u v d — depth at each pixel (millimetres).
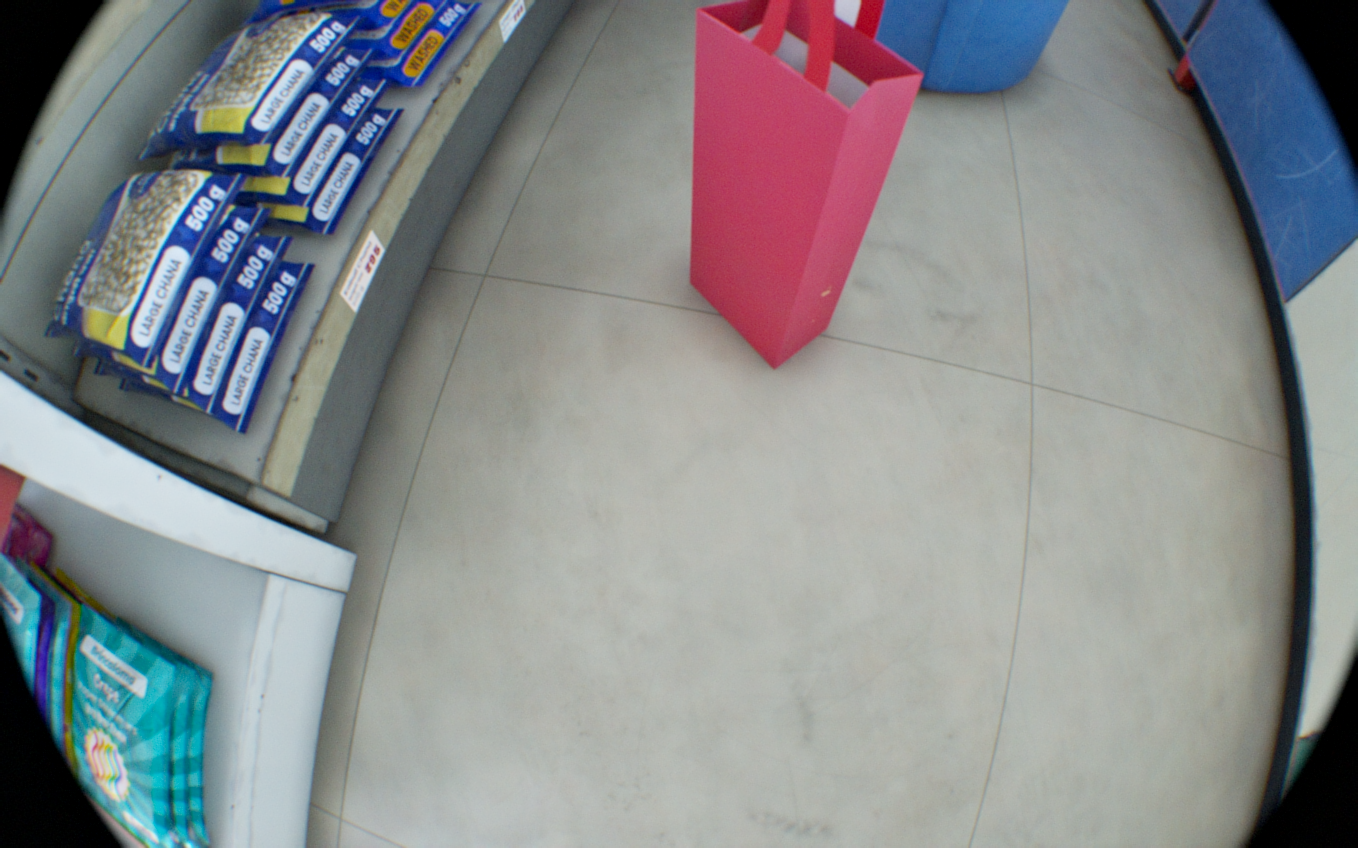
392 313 623
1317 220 496
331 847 457
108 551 421
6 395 159
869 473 605
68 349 430
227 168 393
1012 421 624
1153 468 604
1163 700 508
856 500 596
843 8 349
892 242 699
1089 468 605
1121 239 719
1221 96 703
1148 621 542
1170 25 872
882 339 655
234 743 372
